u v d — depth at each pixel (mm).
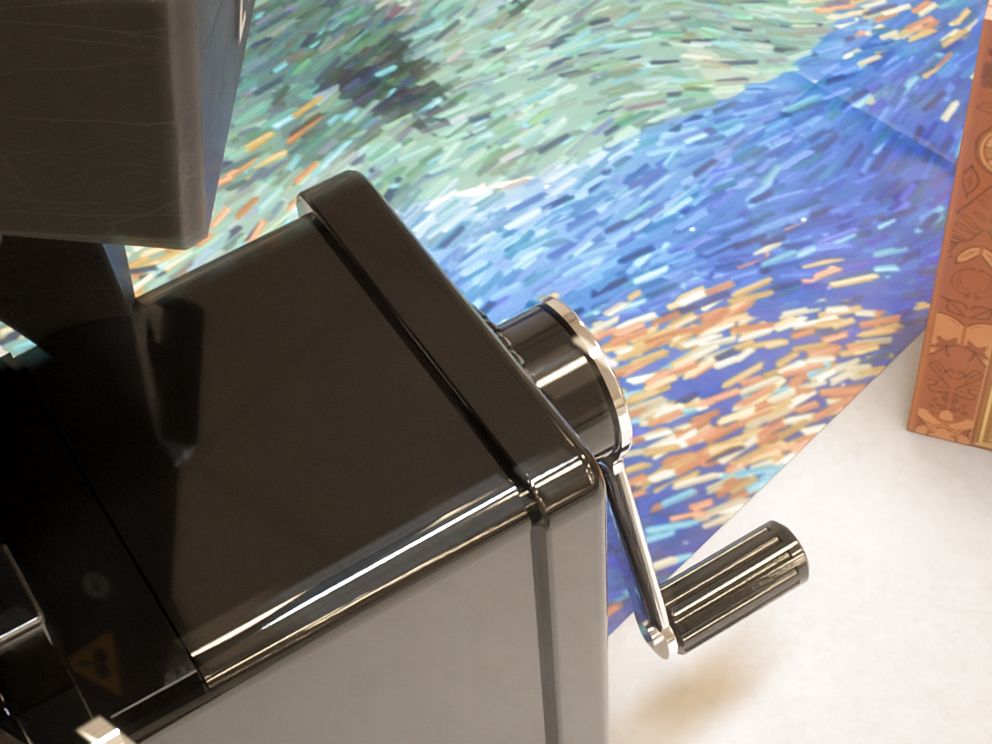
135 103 123
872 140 496
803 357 452
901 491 427
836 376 448
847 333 456
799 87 510
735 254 474
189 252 487
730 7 532
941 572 413
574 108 510
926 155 491
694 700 398
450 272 477
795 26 525
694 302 465
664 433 441
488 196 492
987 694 394
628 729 395
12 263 290
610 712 398
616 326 462
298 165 504
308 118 515
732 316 462
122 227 132
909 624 406
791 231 478
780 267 471
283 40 535
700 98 510
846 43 520
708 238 478
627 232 481
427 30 534
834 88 509
